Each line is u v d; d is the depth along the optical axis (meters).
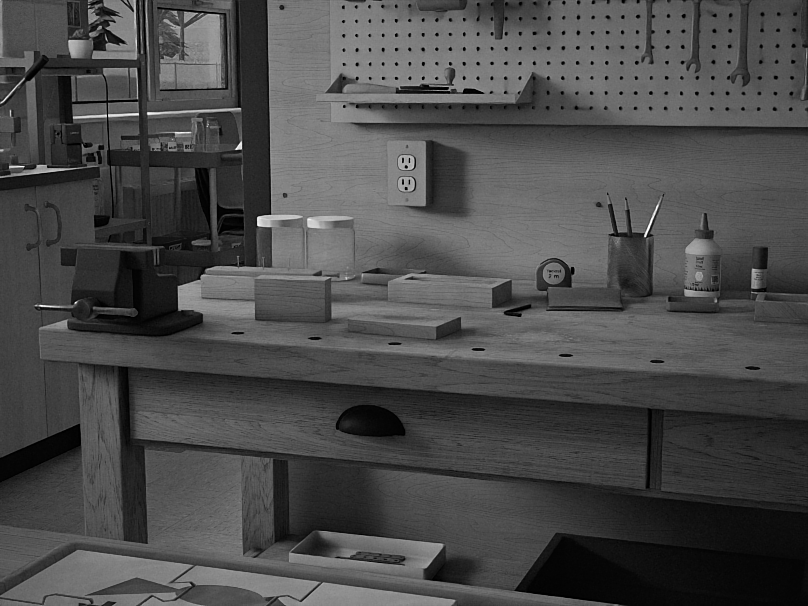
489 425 1.823
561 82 2.315
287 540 2.571
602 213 2.358
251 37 2.529
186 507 3.543
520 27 2.324
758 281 2.186
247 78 2.545
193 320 1.978
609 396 1.702
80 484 3.745
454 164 2.435
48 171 3.771
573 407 1.779
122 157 4.821
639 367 1.697
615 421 1.763
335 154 2.509
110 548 0.624
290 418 1.923
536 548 2.499
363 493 2.601
